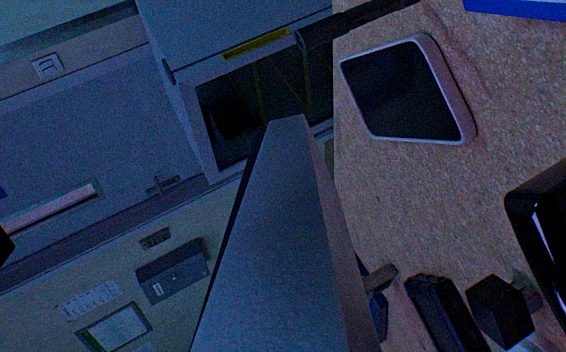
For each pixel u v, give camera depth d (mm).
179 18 1563
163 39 1496
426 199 435
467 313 436
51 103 2064
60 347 2919
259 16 1529
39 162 2212
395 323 639
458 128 332
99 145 2316
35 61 1785
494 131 315
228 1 1602
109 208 2596
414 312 562
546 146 278
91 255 2554
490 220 356
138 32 1926
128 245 2662
